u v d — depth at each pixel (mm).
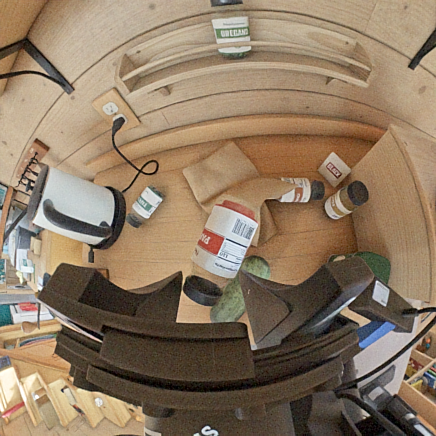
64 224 154
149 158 374
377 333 59
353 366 58
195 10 71
